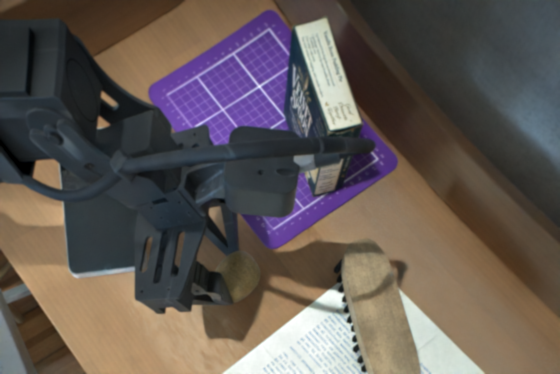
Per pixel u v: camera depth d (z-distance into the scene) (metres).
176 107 0.512
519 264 0.454
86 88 0.264
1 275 1.213
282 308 0.459
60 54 0.247
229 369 0.443
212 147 0.199
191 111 0.510
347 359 0.445
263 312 0.458
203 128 0.362
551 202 0.453
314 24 0.424
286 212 0.300
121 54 0.530
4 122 0.257
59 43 0.248
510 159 0.461
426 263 0.471
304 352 0.447
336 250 0.474
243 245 0.476
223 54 0.528
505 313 0.457
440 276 0.467
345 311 0.453
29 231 0.478
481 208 0.452
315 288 0.464
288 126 0.502
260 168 0.285
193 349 0.448
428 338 0.451
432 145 0.458
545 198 0.455
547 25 0.391
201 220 0.333
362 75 0.485
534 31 0.398
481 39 0.429
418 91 0.447
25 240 0.475
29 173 0.290
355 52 0.478
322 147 0.207
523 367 0.444
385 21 0.499
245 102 0.513
